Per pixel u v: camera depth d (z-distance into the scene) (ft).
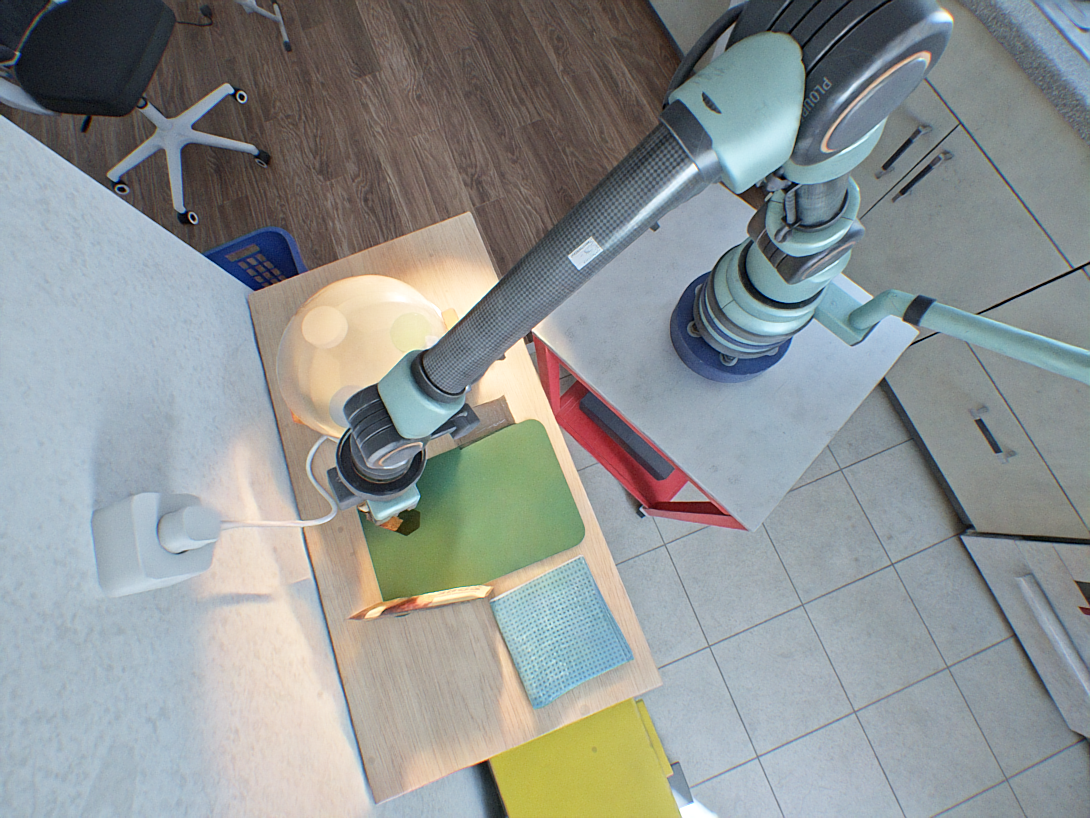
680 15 5.600
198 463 1.667
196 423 1.737
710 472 2.117
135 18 4.543
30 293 1.267
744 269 1.687
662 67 6.234
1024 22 2.541
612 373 2.254
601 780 2.689
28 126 6.488
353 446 1.035
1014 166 2.933
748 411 2.180
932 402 4.248
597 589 2.005
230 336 2.188
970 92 3.009
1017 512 3.817
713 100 0.552
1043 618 3.743
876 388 5.014
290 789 1.491
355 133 6.171
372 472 1.041
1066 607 3.603
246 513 1.820
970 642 4.358
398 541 2.092
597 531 2.077
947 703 4.239
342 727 1.877
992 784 4.059
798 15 0.520
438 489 2.143
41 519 1.081
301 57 6.561
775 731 4.249
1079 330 2.925
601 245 0.660
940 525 4.635
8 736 0.867
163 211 5.995
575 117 6.081
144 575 1.166
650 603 4.574
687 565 4.648
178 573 1.264
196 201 6.010
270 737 1.498
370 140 6.130
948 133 3.246
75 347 1.347
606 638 1.943
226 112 6.367
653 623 4.528
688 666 4.419
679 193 0.617
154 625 1.260
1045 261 2.967
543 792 2.686
